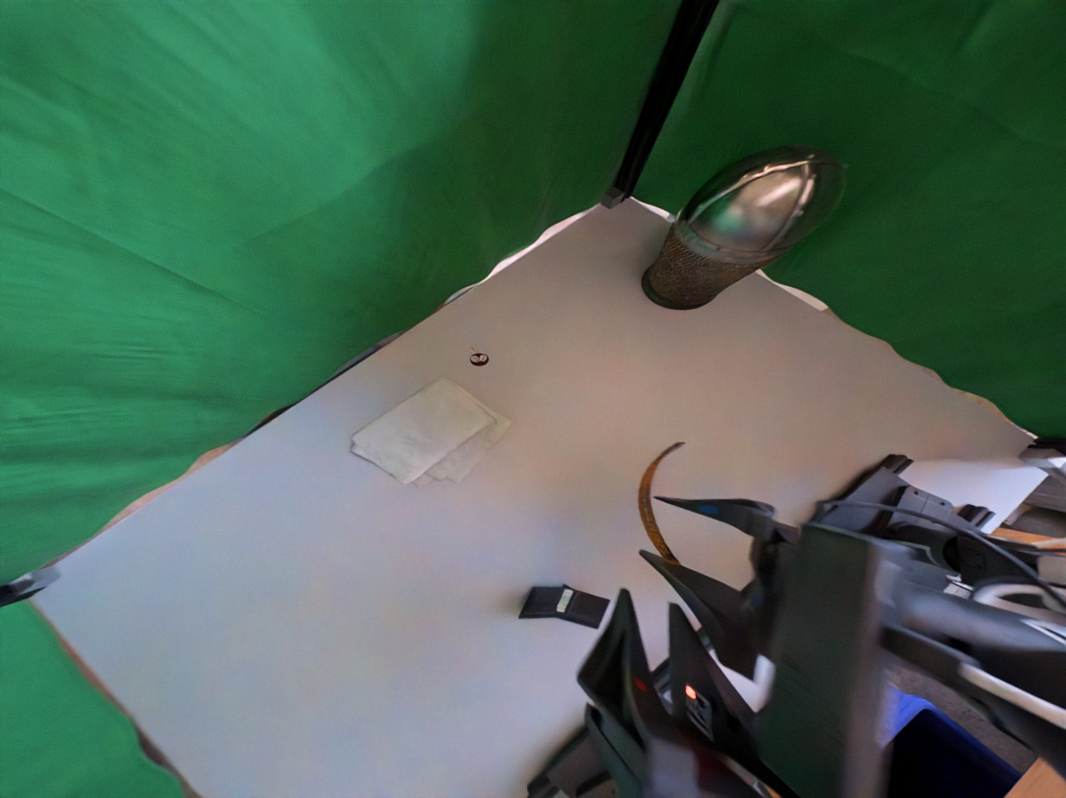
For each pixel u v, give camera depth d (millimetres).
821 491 484
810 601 123
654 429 508
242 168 226
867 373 524
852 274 484
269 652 446
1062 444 470
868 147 360
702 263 419
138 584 467
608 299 558
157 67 168
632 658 181
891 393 516
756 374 526
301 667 442
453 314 556
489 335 546
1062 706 101
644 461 497
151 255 242
